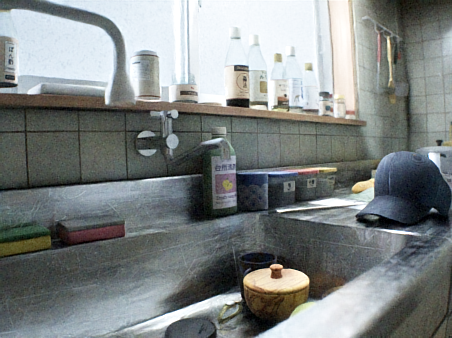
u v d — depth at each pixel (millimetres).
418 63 1759
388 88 1419
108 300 585
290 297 580
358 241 638
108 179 692
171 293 675
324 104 1232
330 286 679
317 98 1181
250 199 846
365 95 1453
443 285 516
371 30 1507
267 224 802
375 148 1529
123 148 713
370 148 1492
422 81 1754
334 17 1421
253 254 779
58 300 526
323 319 291
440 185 654
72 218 617
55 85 593
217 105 844
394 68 1604
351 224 662
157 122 766
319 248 700
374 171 1217
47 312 512
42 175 602
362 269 630
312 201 975
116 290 597
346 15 1379
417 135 1800
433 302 478
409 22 1768
